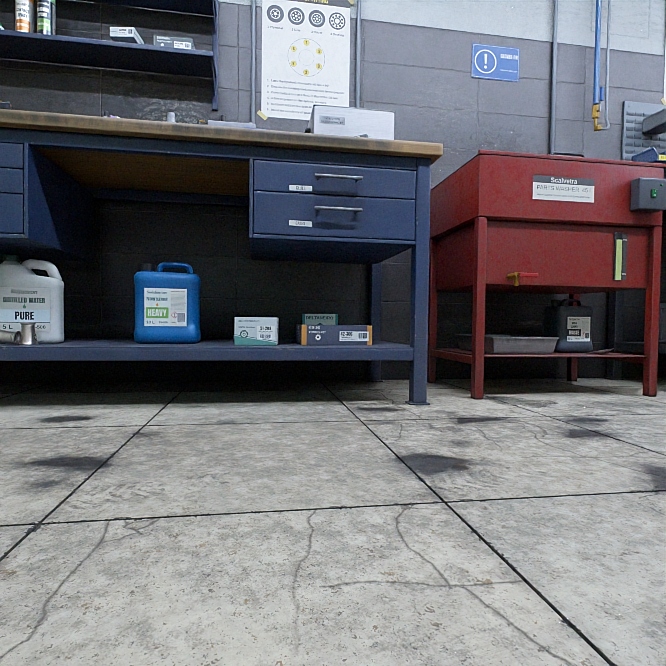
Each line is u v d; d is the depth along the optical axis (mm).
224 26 2101
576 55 2386
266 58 2134
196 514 672
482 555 564
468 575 518
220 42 2101
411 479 833
